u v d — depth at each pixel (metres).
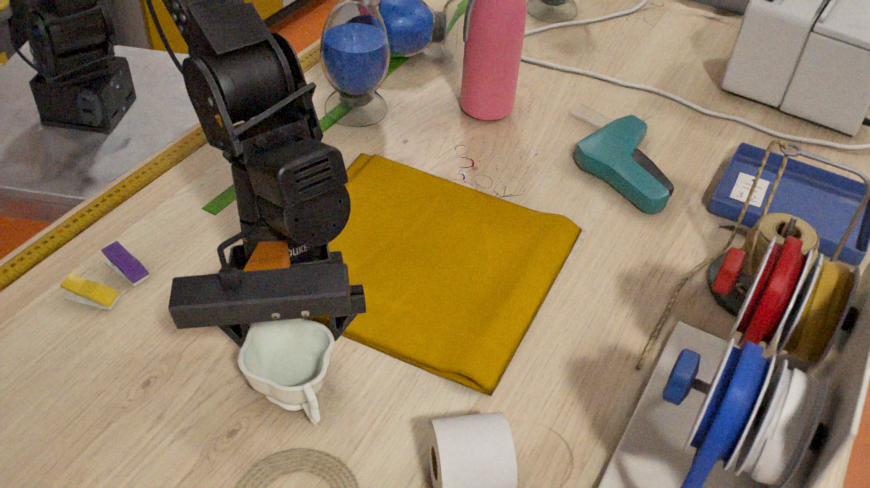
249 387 0.730
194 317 0.577
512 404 0.731
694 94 1.125
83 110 1.059
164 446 0.682
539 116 1.068
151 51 1.247
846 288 0.602
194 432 0.694
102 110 1.067
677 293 0.840
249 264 0.609
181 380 0.732
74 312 0.783
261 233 0.660
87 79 1.059
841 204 0.960
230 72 0.604
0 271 0.815
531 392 0.742
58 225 0.868
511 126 1.048
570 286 0.843
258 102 0.623
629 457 0.685
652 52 1.203
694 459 0.578
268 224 0.636
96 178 1.024
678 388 0.559
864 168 1.020
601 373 0.762
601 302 0.829
